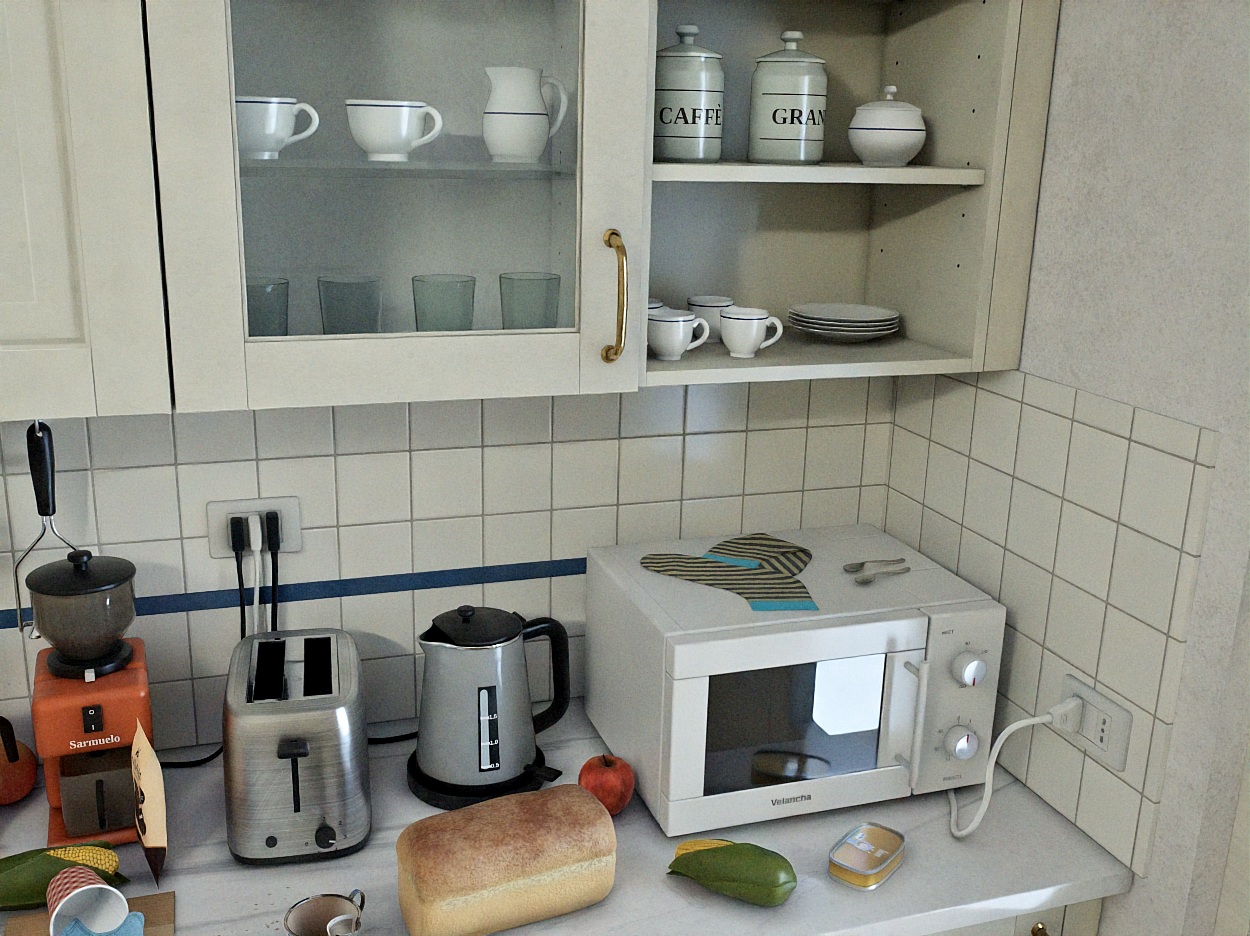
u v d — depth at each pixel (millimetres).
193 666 1635
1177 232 1316
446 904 1233
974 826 1476
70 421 1504
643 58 1287
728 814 1474
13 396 1178
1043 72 1478
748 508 1844
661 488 1788
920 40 1618
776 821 1521
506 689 1519
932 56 1594
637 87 1293
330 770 1382
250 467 1589
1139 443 1378
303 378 1262
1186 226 1303
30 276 1156
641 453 1763
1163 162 1328
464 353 1310
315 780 1380
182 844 1440
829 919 1334
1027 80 1474
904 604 1522
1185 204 1302
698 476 1803
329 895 1255
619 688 1595
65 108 1128
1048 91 1488
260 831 1380
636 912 1337
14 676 1563
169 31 1137
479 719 1508
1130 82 1367
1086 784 1501
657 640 1442
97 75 1128
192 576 1603
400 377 1294
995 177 1495
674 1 1594
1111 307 1419
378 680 1726
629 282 1348
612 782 1490
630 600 1529
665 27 1599
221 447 1571
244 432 1575
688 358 1503
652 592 1540
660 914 1335
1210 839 1349
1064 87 1471
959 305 1573
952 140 1564
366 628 1700
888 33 1690
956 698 1540
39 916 1296
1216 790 1331
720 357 1515
